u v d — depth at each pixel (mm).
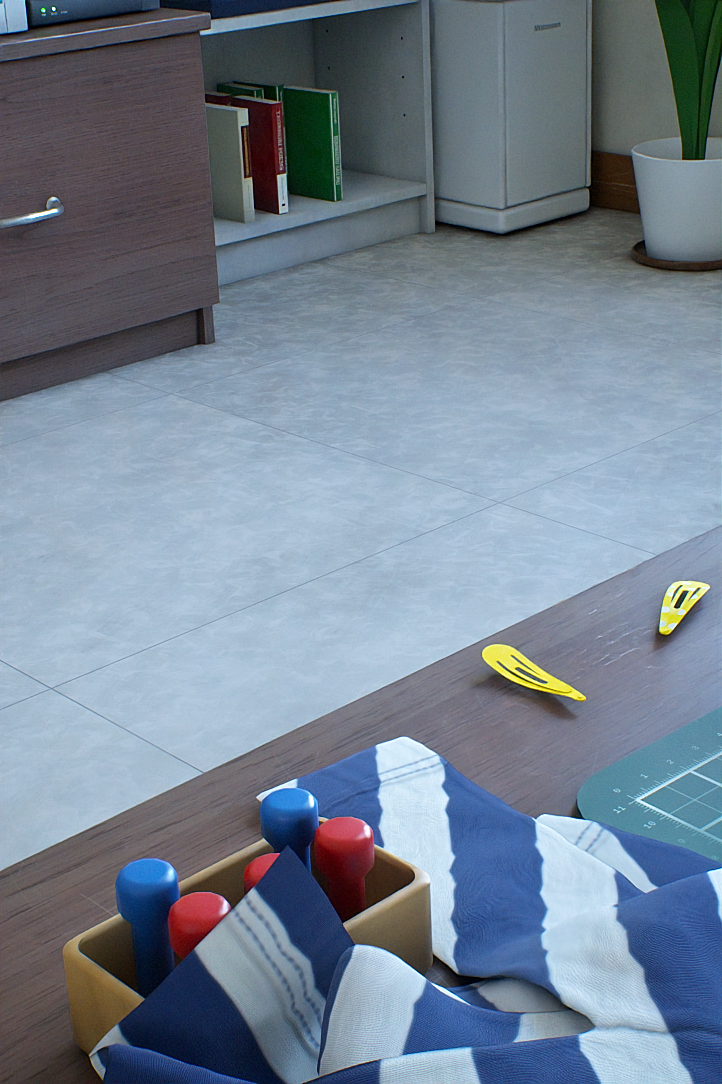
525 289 2861
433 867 541
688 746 601
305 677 1665
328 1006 441
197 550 1949
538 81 3130
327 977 460
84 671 1695
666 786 578
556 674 659
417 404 2366
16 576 1906
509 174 3139
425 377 2469
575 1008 439
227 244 2946
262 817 491
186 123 2506
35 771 1527
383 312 2774
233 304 2852
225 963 440
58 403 2432
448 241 3171
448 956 502
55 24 2421
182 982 435
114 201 2456
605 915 474
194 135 2521
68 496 2113
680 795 573
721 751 597
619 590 723
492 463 2155
